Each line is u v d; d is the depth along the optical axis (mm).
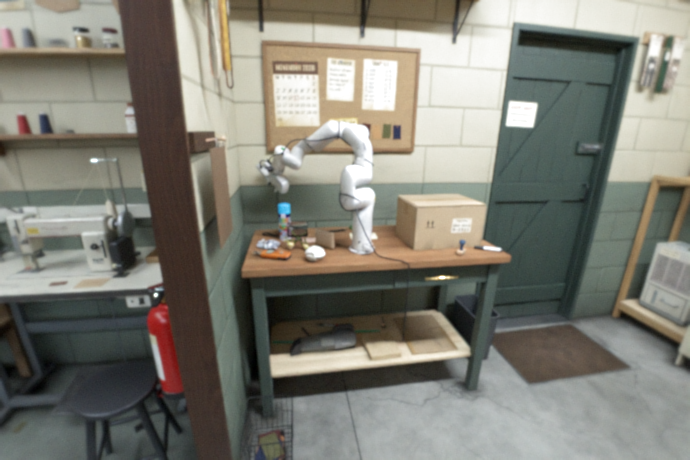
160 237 919
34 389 1787
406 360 1762
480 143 2002
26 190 1669
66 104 1580
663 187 2342
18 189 1659
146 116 819
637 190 2310
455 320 2252
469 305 2304
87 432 1129
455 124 1939
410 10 1708
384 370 2021
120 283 1411
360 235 1560
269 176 1639
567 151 2221
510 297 2506
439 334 1978
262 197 1889
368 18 1688
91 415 1094
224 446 1192
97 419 1097
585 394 1823
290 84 1712
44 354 1962
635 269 2546
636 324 2508
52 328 1769
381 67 1759
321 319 2139
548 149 2192
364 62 1737
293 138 1801
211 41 1212
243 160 1808
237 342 1537
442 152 1981
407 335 1967
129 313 1972
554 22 1845
